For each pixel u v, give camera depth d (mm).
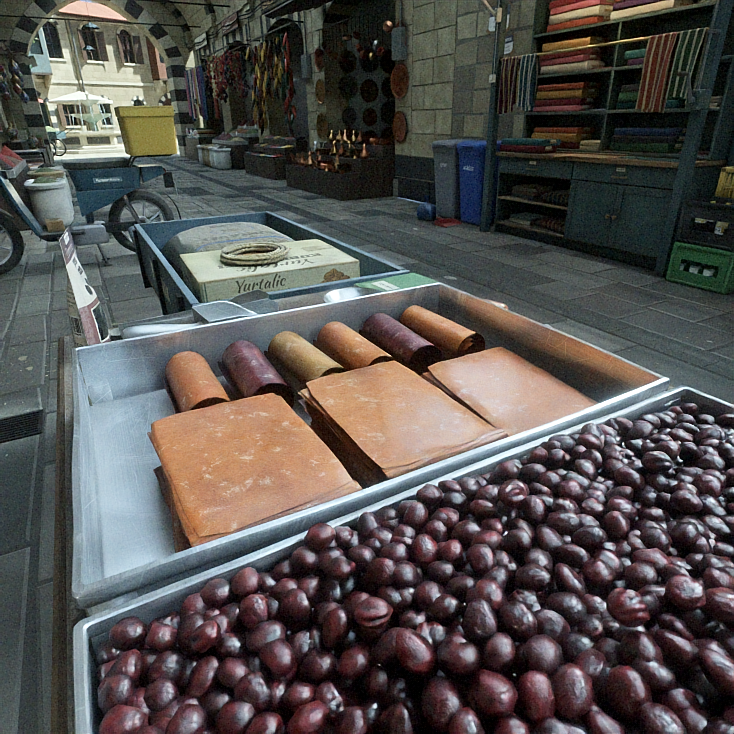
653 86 3435
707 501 273
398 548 251
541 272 3824
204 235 1670
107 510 390
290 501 328
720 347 2560
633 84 3920
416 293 675
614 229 3984
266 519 315
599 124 4487
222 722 188
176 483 341
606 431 354
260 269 1231
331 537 260
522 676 176
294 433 400
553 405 460
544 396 474
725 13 2981
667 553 244
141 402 540
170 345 549
